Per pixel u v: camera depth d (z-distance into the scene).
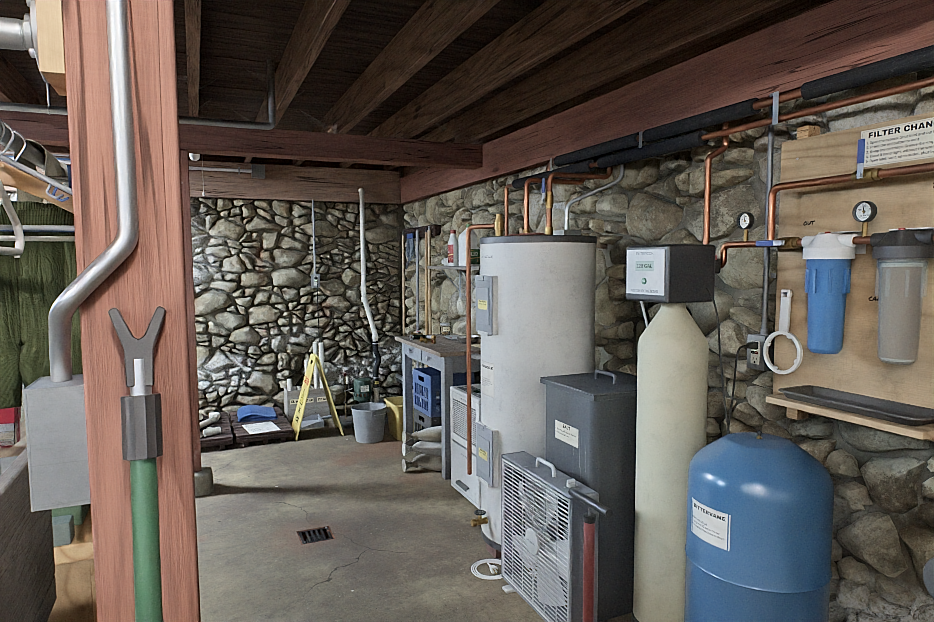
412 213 5.571
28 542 0.777
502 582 2.548
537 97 3.143
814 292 1.737
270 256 5.345
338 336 5.610
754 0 1.926
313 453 4.287
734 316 2.245
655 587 2.072
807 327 1.917
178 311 0.598
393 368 5.839
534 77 3.163
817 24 1.890
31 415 0.565
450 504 3.371
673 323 2.021
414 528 3.070
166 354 0.597
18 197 1.399
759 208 2.199
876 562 1.811
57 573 1.024
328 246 5.525
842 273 1.710
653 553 2.068
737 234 2.293
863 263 1.748
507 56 2.567
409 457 4.186
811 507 1.613
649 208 2.641
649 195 2.718
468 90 2.936
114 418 0.583
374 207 5.659
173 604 0.616
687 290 1.966
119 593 0.596
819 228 1.867
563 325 2.559
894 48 1.688
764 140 2.097
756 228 2.183
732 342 2.270
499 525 2.696
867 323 1.745
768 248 2.066
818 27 1.888
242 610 2.355
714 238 2.357
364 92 3.111
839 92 1.892
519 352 2.577
